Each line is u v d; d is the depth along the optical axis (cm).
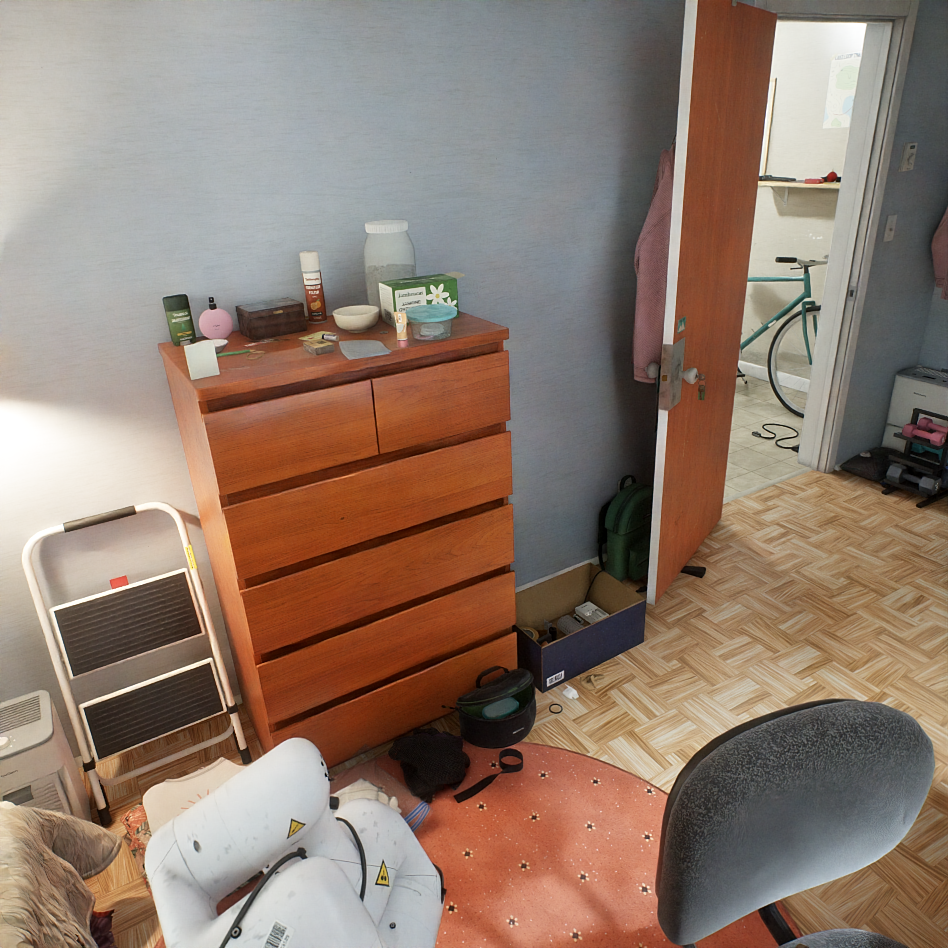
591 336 272.7
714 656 257.8
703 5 204.3
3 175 168.4
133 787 217.3
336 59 195.6
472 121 220.6
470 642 225.1
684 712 234.2
